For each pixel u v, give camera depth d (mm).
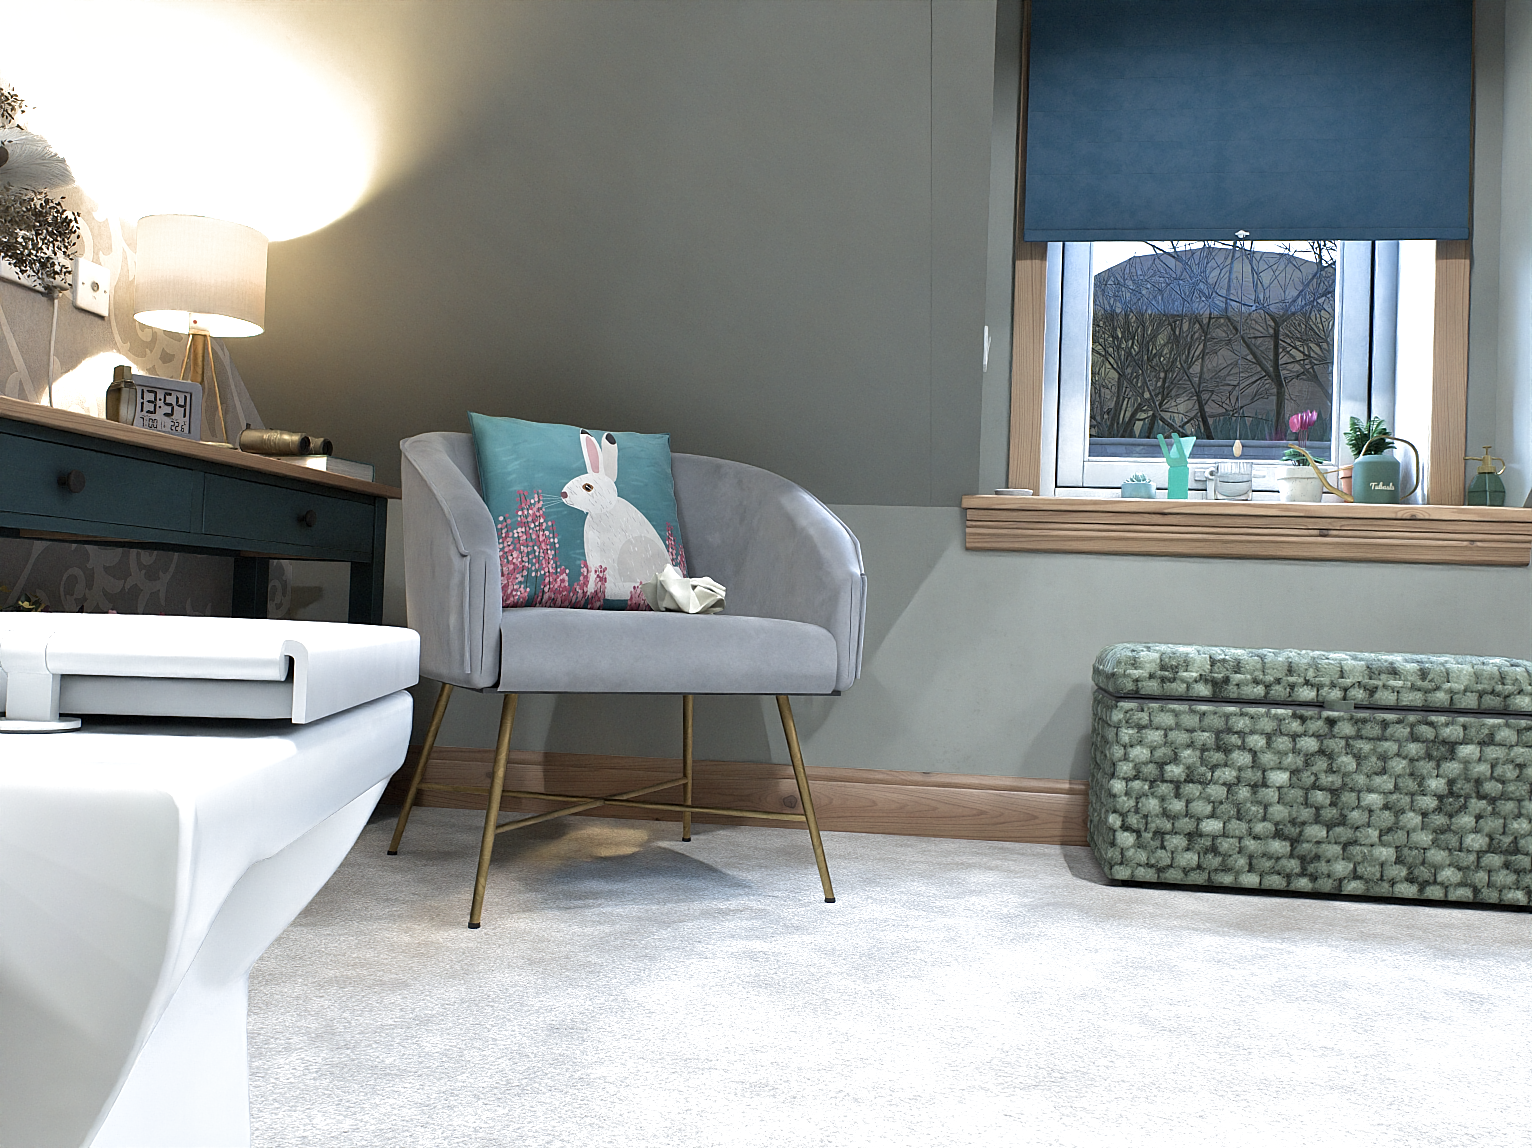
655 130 2301
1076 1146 1187
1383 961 1905
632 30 2173
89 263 2344
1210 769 2347
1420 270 2939
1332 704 2293
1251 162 2879
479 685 1906
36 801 385
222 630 640
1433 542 2718
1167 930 2051
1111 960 1854
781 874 2381
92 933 386
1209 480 3140
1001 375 2991
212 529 2150
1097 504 2797
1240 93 2887
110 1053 386
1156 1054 1452
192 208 2542
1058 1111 1271
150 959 388
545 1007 1541
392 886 2162
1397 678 2307
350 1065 1326
